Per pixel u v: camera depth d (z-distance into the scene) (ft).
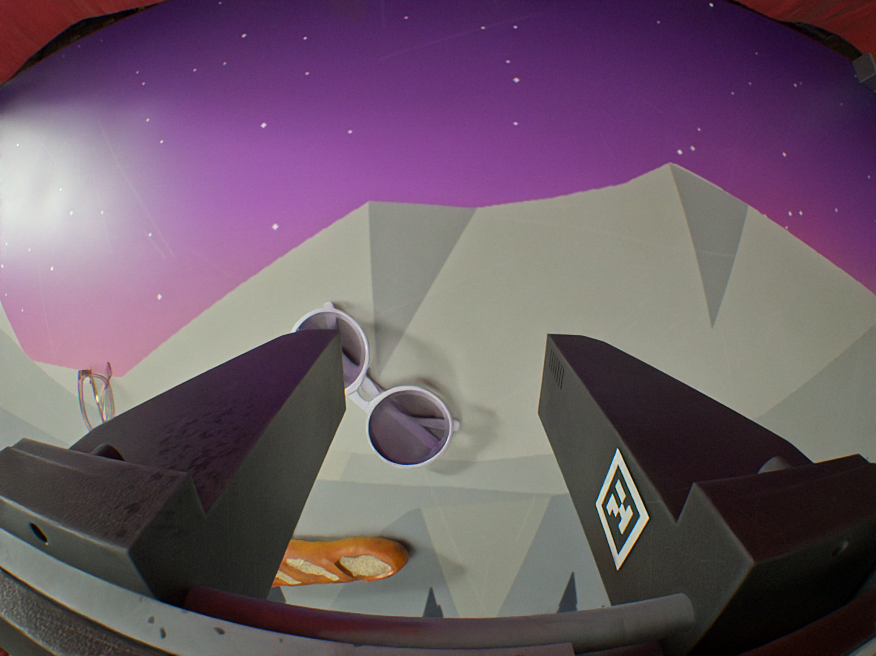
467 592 0.986
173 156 0.953
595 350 0.315
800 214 0.948
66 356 0.973
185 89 0.946
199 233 0.959
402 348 0.966
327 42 0.941
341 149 0.952
